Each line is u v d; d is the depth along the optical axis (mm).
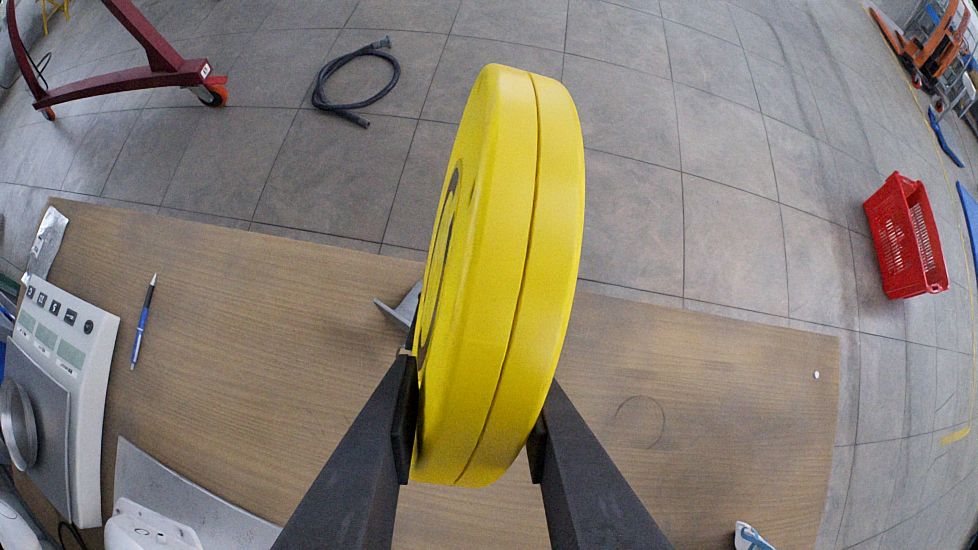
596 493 62
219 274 490
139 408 424
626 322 499
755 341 499
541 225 75
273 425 439
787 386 480
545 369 76
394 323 481
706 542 413
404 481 84
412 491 427
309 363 465
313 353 469
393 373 100
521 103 85
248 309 479
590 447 73
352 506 58
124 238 497
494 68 97
